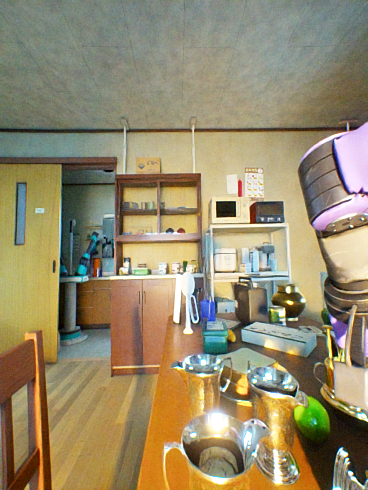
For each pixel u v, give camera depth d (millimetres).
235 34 1702
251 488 270
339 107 2551
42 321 2608
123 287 2271
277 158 2886
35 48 1785
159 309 2268
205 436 234
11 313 2604
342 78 2157
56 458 1313
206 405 335
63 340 3238
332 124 2856
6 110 2463
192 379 340
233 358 501
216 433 236
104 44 1751
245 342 763
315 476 286
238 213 2382
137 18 1577
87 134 2826
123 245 2731
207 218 2802
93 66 1937
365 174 142
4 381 429
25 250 2658
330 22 1660
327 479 283
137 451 1333
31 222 2683
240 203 2392
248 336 759
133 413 1670
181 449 196
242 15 1579
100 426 1547
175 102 2385
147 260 2728
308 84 2203
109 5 1501
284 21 1631
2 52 1823
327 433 321
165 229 2761
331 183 160
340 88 2276
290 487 272
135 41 1732
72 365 2524
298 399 274
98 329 3964
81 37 1699
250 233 2806
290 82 2168
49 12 1544
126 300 2263
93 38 1706
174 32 1673
